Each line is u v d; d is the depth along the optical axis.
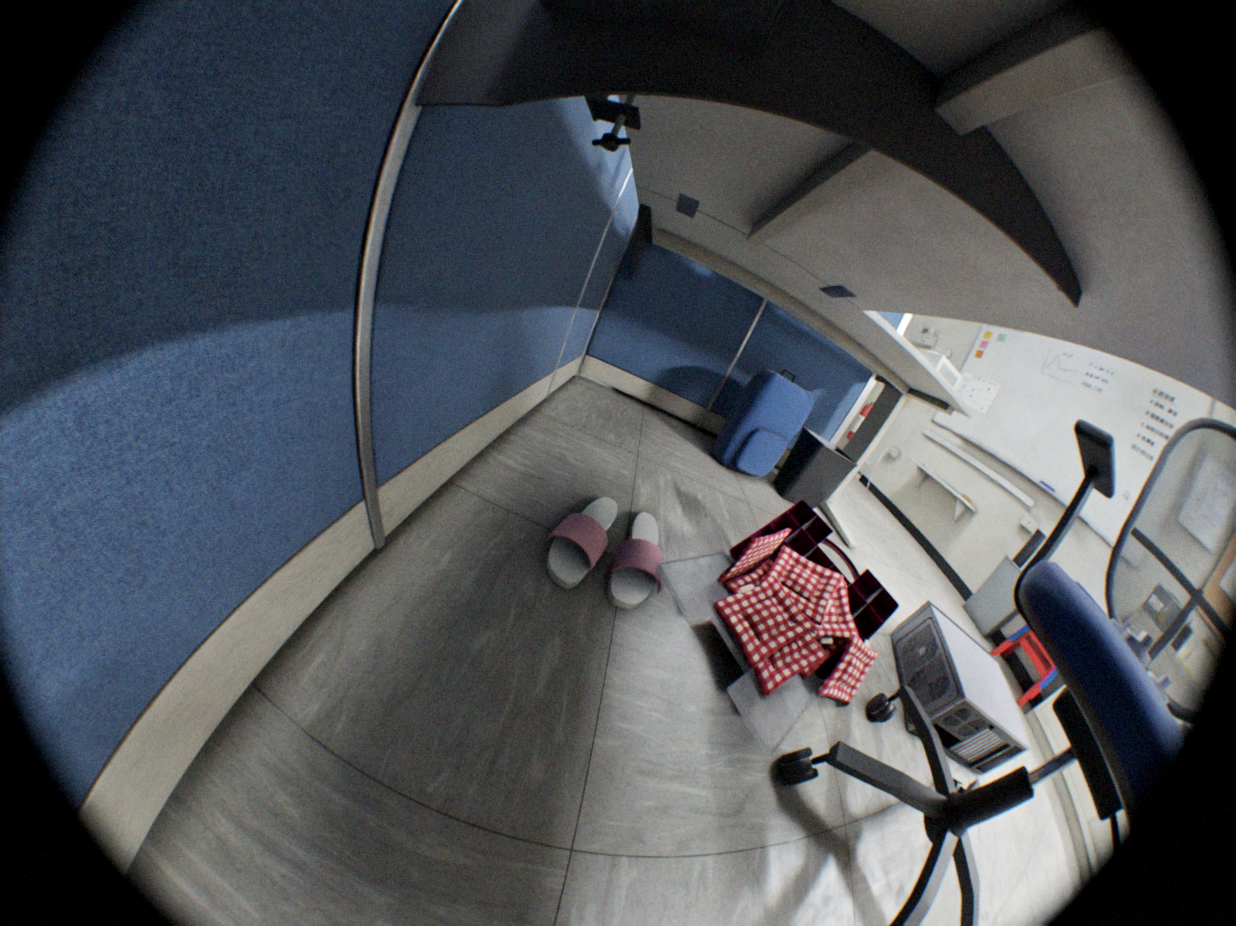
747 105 0.100
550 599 0.410
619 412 1.216
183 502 0.074
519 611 0.373
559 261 0.556
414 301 0.246
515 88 0.109
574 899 0.086
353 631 0.243
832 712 0.340
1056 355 0.608
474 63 0.098
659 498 0.773
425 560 0.373
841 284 0.530
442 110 0.137
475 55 0.095
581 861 0.126
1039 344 0.743
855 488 2.006
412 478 0.378
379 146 0.117
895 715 0.330
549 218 0.418
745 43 0.073
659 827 0.172
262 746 0.085
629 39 0.087
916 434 1.868
